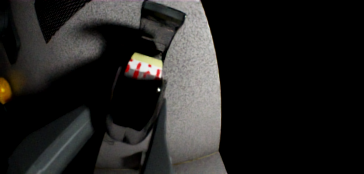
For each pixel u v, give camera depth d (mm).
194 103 130
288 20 588
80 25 97
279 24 677
